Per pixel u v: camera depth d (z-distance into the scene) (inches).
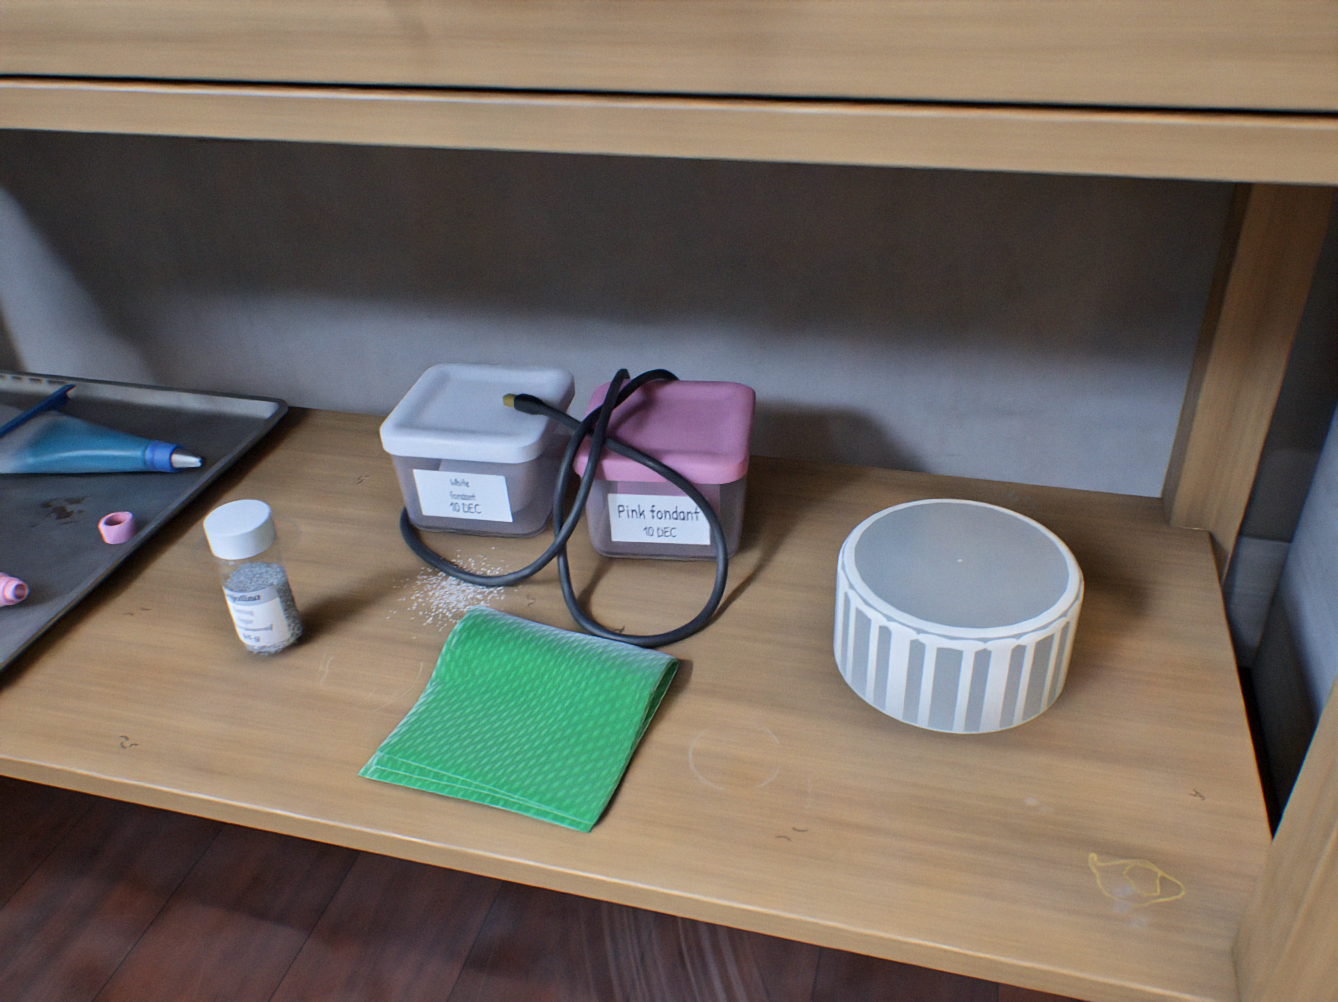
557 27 13.92
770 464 37.30
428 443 32.43
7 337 49.96
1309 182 12.61
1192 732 26.66
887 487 35.88
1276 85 12.23
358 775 26.56
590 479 30.72
